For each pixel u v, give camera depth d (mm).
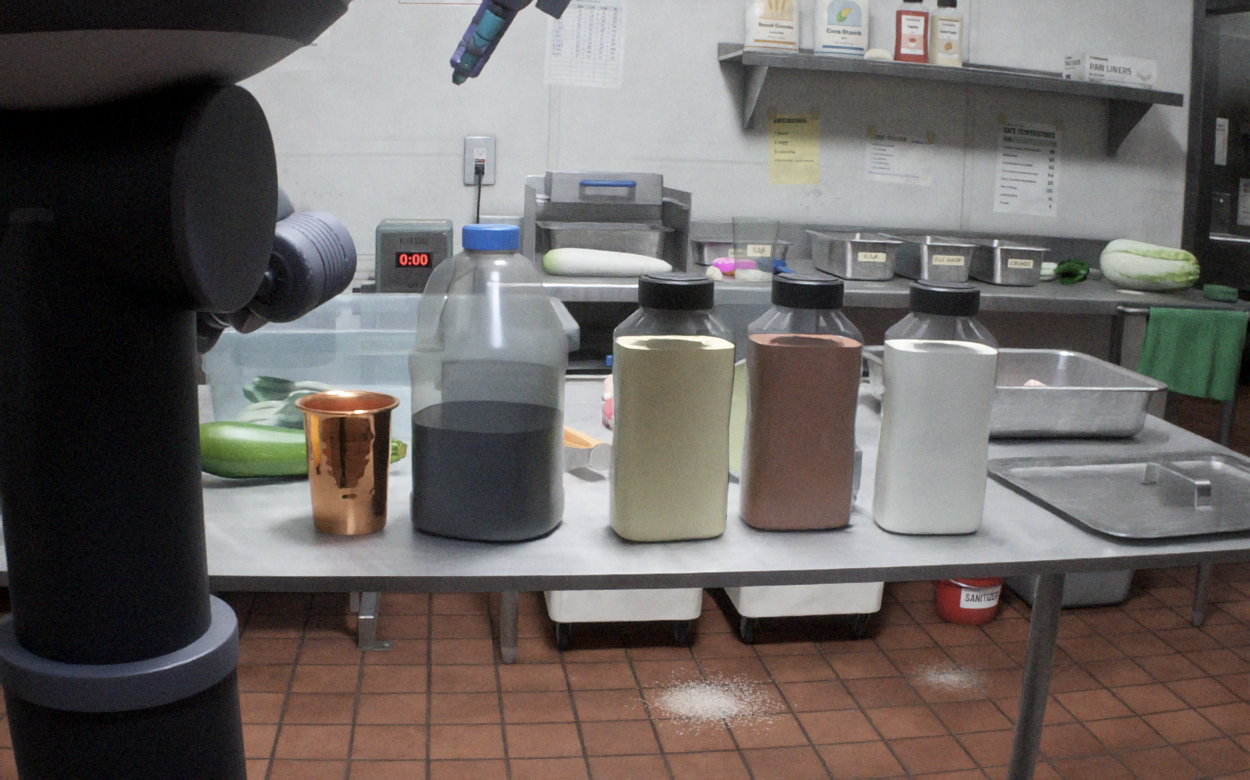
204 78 446
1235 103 7257
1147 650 3016
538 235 3370
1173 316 2832
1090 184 3602
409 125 3283
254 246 491
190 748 494
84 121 437
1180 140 3616
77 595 465
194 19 399
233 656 519
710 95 3383
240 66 452
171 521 485
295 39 461
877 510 1009
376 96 3252
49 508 457
